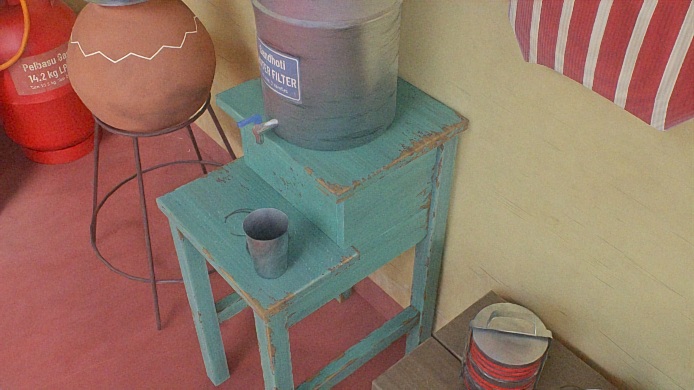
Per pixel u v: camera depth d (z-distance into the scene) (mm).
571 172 1044
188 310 1779
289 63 994
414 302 1481
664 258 979
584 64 814
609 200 1010
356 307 1787
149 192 2111
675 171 901
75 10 2375
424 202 1247
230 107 1180
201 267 1353
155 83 1385
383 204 1158
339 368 1375
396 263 1591
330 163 1070
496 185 1193
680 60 727
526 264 1225
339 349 1692
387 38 999
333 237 1160
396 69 1080
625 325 1100
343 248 1150
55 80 1999
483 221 1266
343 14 929
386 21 978
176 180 2152
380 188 1125
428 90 1221
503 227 1229
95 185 1778
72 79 1426
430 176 1212
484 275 1340
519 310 1048
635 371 1129
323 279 1117
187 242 1289
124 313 1772
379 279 1693
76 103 2090
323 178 1044
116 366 1656
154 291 1670
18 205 2068
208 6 1755
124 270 1879
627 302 1074
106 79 1373
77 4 2368
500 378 1012
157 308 1695
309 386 1345
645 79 763
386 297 1707
